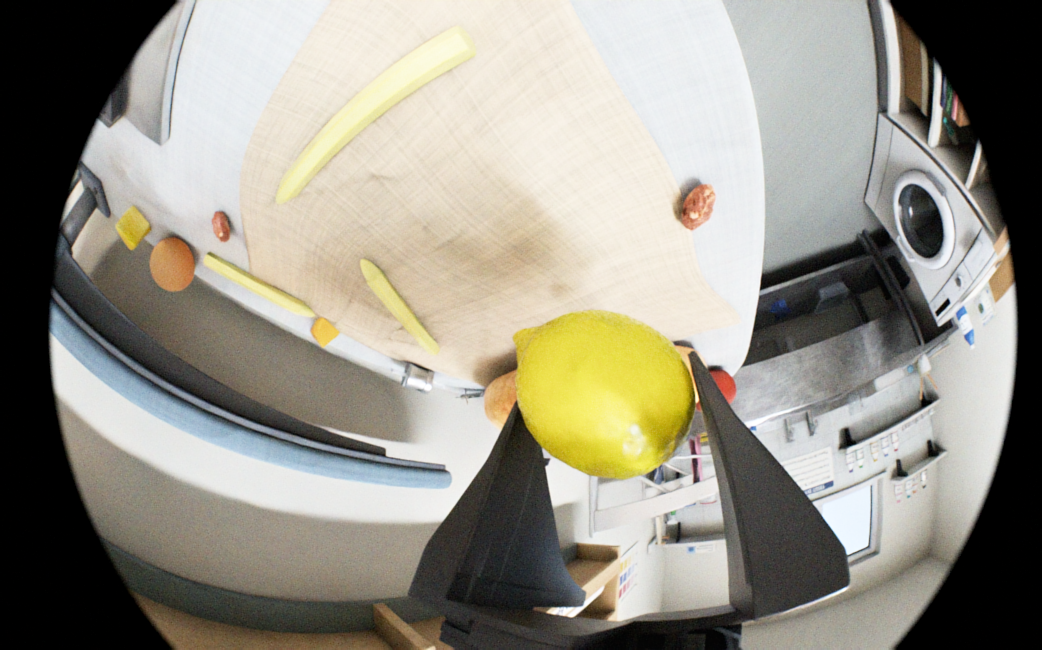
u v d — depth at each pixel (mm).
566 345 81
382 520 282
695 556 1266
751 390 1125
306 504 210
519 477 92
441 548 66
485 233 133
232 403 141
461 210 120
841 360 817
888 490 486
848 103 317
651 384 69
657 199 109
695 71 56
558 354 81
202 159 53
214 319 173
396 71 52
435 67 54
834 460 929
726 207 107
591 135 86
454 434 440
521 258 150
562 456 81
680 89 64
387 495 305
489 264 154
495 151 93
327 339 217
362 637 144
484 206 118
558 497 621
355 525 249
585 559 560
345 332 234
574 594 93
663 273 155
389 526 286
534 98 74
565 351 81
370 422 326
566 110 77
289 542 168
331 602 160
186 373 104
